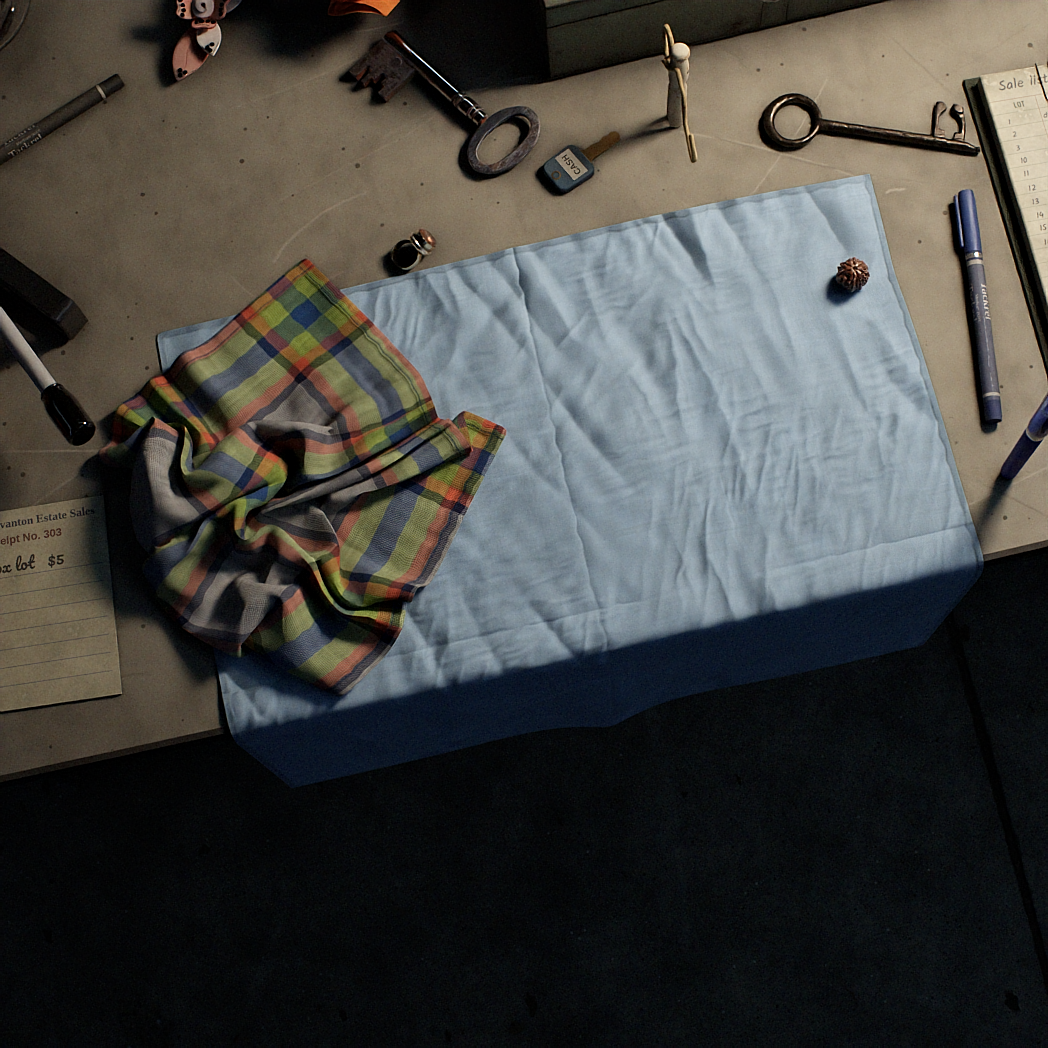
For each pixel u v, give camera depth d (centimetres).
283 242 114.2
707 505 108.3
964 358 110.2
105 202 115.5
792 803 176.8
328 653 106.0
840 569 106.7
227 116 116.8
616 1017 172.1
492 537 108.4
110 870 177.8
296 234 114.3
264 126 116.5
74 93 117.8
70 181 116.1
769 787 177.3
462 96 115.1
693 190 113.9
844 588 106.4
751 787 177.4
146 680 107.0
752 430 109.4
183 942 175.7
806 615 107.9
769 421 109.5
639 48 115.1
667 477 108.8
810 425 109.3
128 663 107.4
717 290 111.9
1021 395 109.4
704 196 113.8
